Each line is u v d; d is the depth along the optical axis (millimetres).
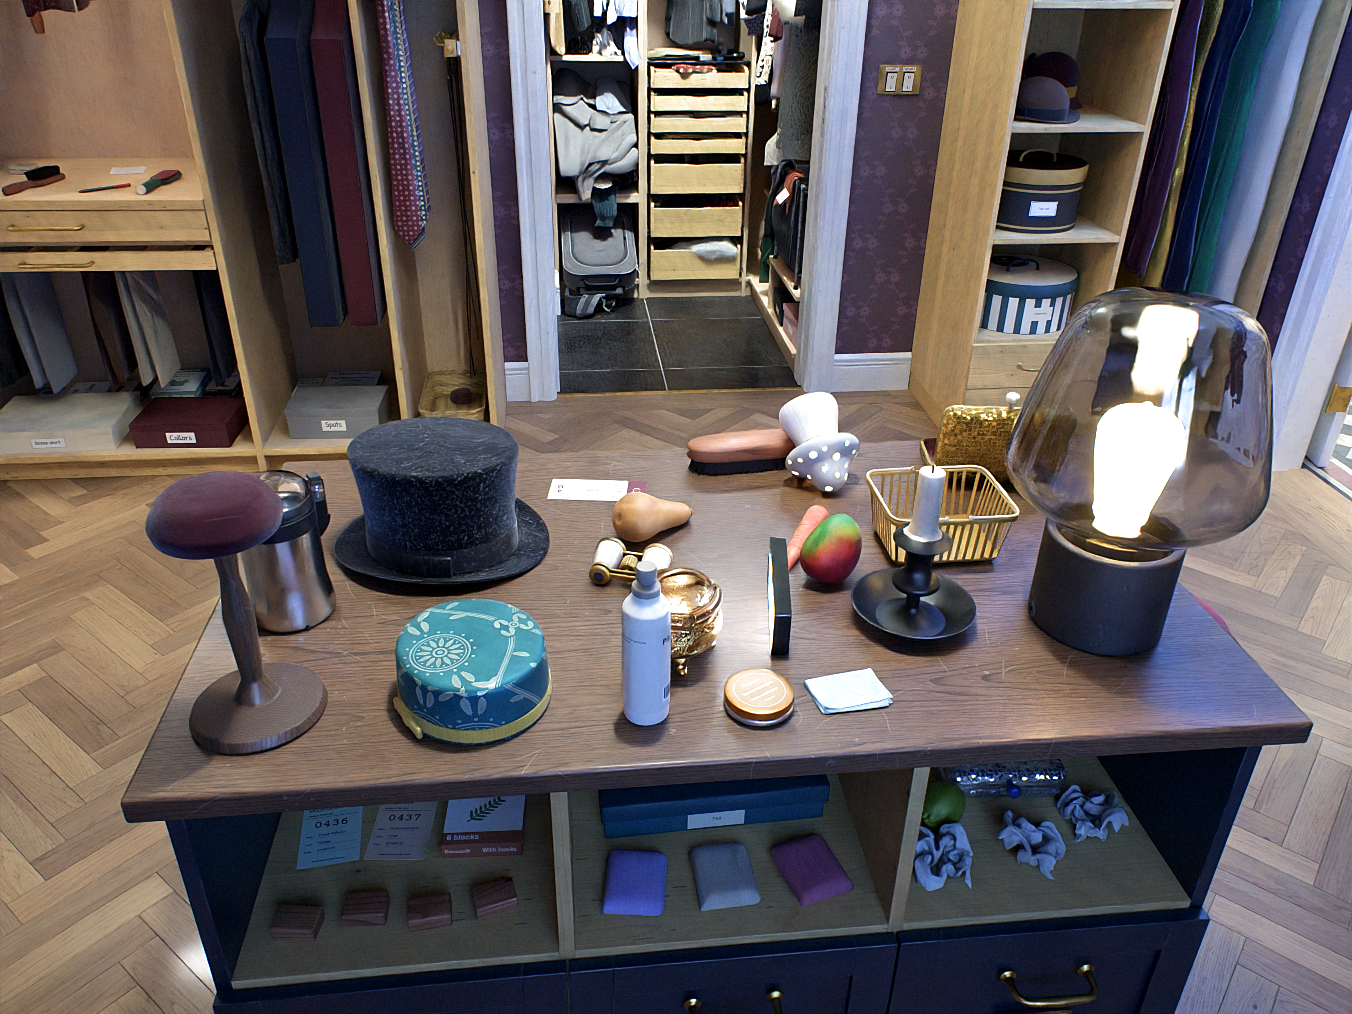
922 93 3627
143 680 2521
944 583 1285
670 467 1587
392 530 1293
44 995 1796
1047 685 1149
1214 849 1241
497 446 1314
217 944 1134
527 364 3939
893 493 1527
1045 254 3897
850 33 3491
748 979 1233
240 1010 1159
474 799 1374
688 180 4831
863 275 3926
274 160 2998
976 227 3417
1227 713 1114
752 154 5336
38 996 1794
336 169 2960
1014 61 3093
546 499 1494
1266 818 2196
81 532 3109
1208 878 1266
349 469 1563
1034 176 3299
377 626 1222
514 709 1048
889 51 3548
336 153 2940
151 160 3412
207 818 1109
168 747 1042
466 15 2865
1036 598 1239
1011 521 1314
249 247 3331
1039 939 1256
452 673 1041
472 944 1209
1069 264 3716
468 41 2895
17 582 2876
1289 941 1933
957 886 1294
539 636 1098
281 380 3638
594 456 1615
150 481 3390
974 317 3461
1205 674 1171
